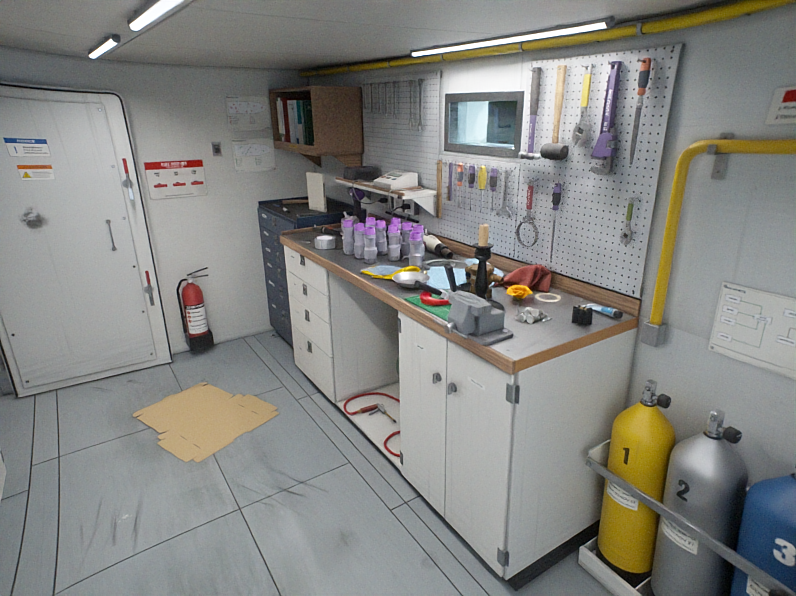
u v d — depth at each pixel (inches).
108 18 60.03
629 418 65.54
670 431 64.34
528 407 61.45
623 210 67.58
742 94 54.95
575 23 61.31
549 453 66.60
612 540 70.18
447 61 91.58
